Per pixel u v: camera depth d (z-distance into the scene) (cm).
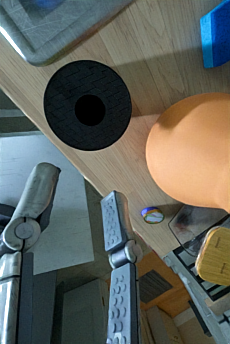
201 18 22.2
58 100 14.1
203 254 27.8
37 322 106.0
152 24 21.5
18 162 44.7
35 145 43.7
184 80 25.9
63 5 18.5
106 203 11.0
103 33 20.7
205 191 17.4
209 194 17.4
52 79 13.3
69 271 182.1
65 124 15.1
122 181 32.1
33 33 18.9
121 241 8.7
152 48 22.8
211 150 16.1
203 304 139.2
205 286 77.6
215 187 16.4
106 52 21.7
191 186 18.3
